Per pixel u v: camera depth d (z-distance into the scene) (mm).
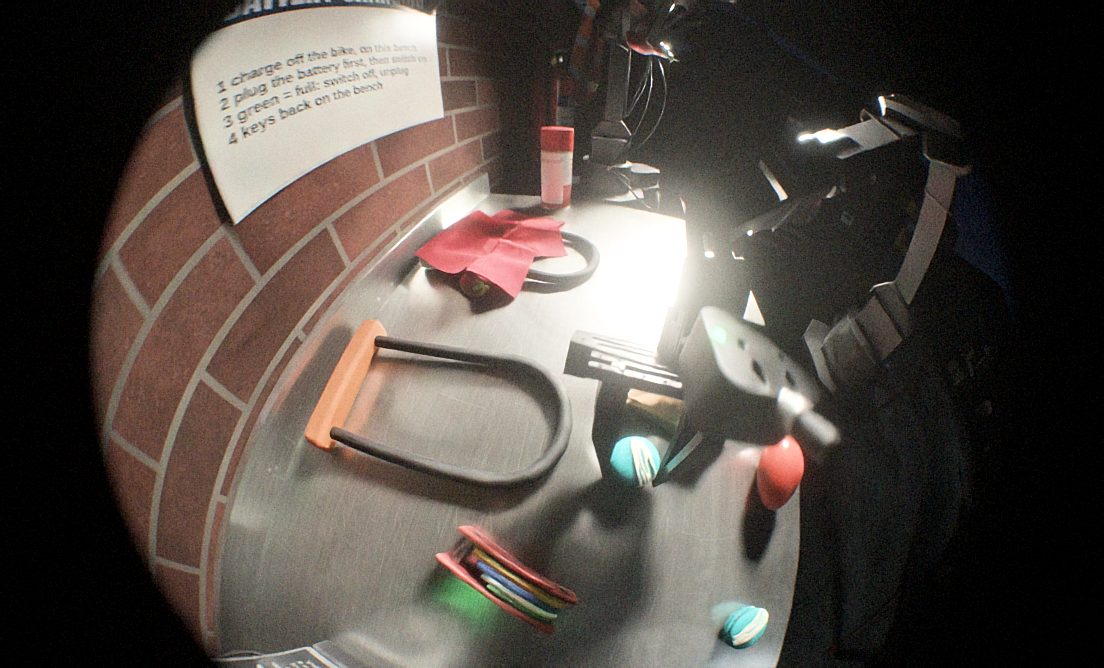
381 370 274
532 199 558
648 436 236
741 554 155
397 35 145
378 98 196
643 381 163
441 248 379
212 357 103
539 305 339
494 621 132
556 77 502
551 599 131
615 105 426
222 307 111
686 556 164
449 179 441
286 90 77
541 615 123
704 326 84
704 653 96
